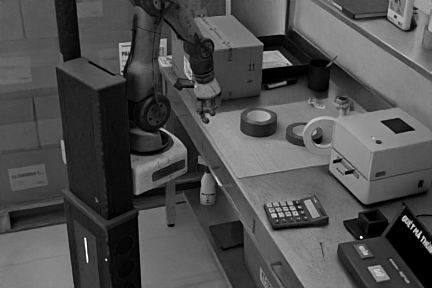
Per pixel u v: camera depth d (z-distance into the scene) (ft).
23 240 9.798
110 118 4.944
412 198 5.982
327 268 5.114
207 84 5.860
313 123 6.448
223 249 8.637
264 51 9.081
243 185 6.129
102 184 5.191
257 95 7.836
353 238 5.451
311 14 8.774
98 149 5.044
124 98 4.963
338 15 6.308
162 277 9.125
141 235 9.947
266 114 7.106
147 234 9.971
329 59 8.222
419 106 6.712
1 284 8.952
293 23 9.124
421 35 5.775
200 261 9.437
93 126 4.989
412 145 5.688
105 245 5.415
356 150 5.798
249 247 7.956
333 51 8.326
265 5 10.266
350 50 7.907
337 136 6.072
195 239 9.881
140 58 5.237
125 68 5.304
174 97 8.517
